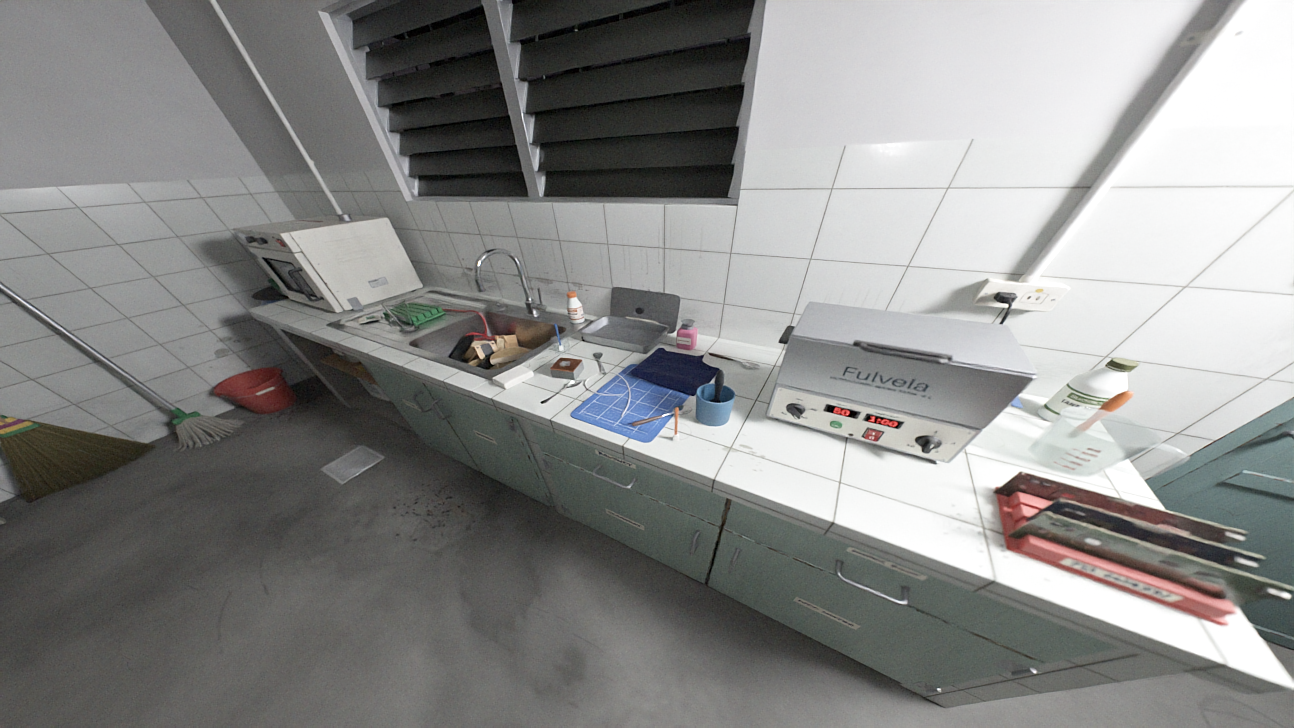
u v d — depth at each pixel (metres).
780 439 0.766
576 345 1.197
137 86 1.575
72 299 1.607
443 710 0.930
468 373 1.069
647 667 0.989
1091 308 0.712
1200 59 0.488
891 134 0.694
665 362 1.046
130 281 1.723
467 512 1.457
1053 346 0.780
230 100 1.691
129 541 1.412
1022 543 0.528
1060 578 0.501
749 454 0.733
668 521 0.925
